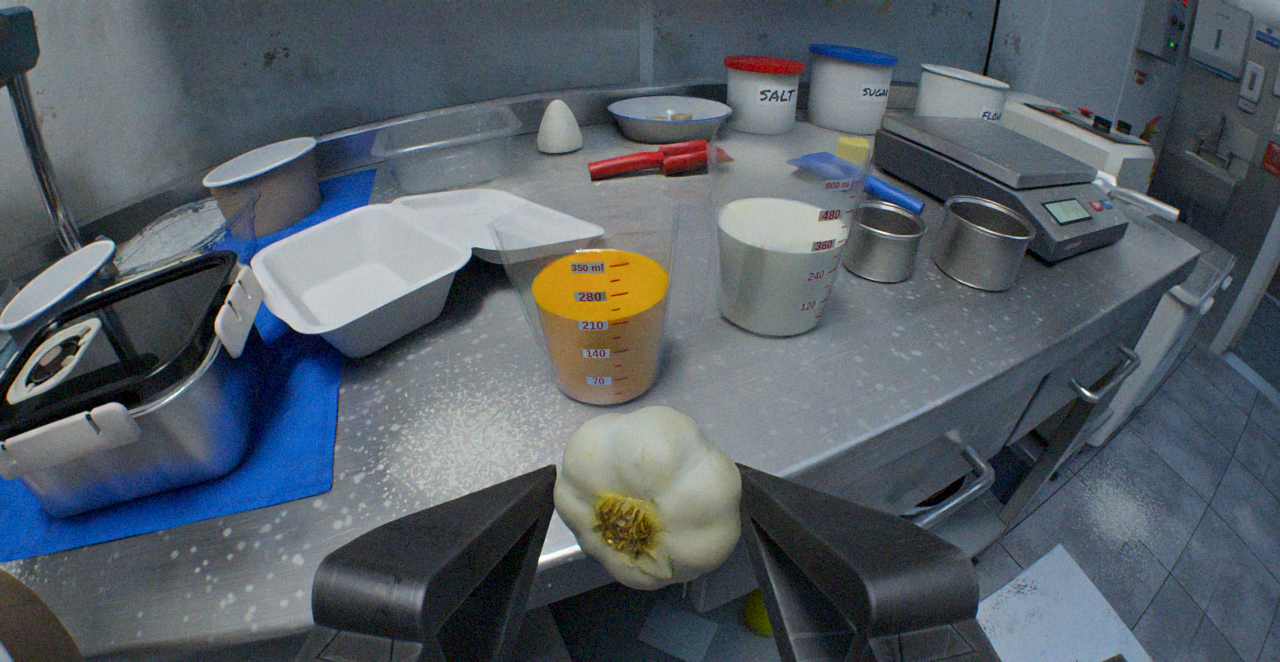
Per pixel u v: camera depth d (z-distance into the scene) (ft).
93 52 1.239
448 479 0.795
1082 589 0.747
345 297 1.226
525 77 2.319
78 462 0.563
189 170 1.808
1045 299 1.252
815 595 0.339
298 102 1.913
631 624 2.730
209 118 1.736
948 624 0.210
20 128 0.913
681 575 0.386
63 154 1.377
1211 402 4.771
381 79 2.035
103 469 0.598
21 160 1.231
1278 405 4.544
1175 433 4.416
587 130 2.455
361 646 0.197
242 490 0.738
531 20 2.161
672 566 0.381
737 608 2.803
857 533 0.270
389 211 1.322
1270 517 3.155
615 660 2.553
